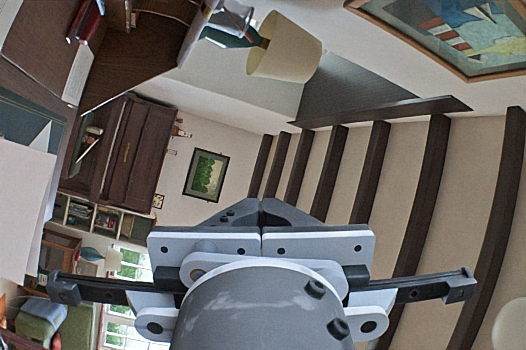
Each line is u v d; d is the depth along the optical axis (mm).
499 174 1101
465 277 124
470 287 120
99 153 3141
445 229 1397
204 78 2423
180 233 131
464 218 1310
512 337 824
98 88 924
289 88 2631
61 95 683
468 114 1372
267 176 3605
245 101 2527
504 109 1152
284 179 3195
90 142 2502
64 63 623
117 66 938
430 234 1476
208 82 2434
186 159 3726
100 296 126
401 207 1717
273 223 178
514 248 1026
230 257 114
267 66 928
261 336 72
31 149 237
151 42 966
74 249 2934
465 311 1067
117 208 3241
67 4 496
